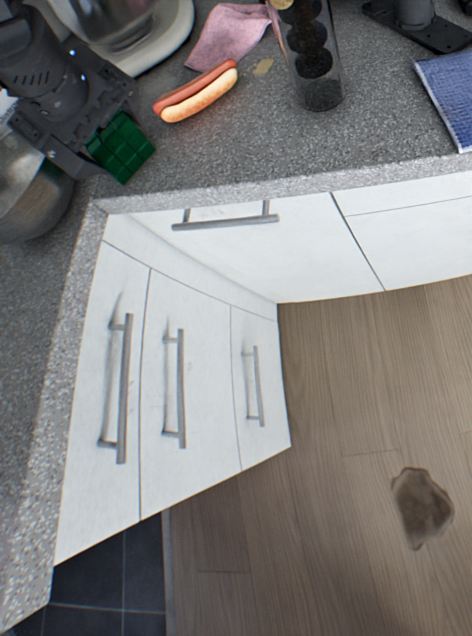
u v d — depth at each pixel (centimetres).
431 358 91.5
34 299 14.9
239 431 41.0
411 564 45.0
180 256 44.9
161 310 35.1
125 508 12.5
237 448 37.6
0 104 19.5
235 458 35.4
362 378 84.2
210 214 38.7
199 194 28.9
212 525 40.2
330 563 41.6
